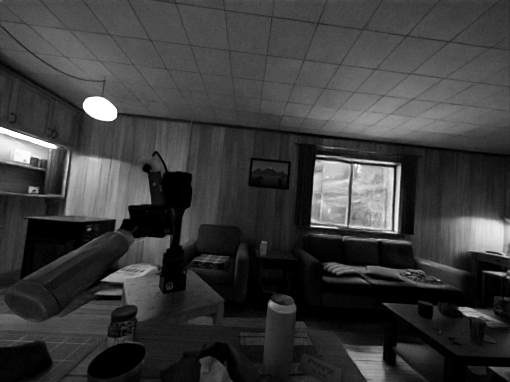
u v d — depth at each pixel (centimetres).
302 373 42.1
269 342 41.0
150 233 39.4
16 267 237.0
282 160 290.2
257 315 194.5
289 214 287.4
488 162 310.1
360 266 261.9
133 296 77.7
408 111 211.9
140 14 126.8
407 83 169.2
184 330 53.6
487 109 196.4
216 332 53.9
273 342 40.4
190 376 32.1
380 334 180.0
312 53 146.1
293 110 230.1
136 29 138.2
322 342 53.4
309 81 177.3
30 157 233.5
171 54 158.9
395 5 108.8
